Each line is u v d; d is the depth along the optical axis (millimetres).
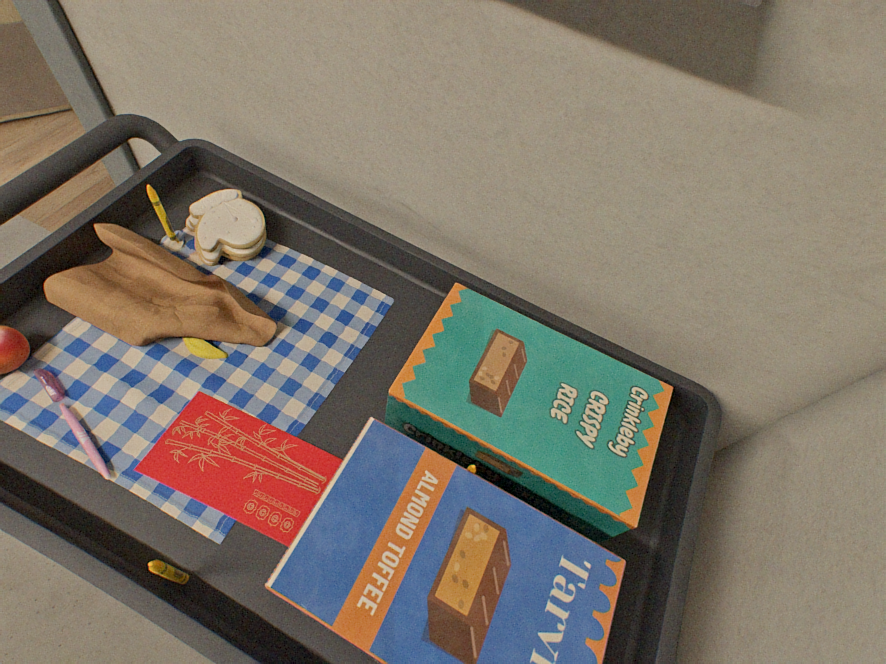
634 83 432
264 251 669
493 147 537
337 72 564
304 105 622
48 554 437
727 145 434
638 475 480
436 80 513
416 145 583
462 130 540
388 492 444
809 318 518
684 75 412
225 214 650
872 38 354
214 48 627
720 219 483
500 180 563
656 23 396
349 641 400
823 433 554
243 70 629
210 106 707
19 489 500
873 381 527
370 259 684
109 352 575
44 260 583
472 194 596
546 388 514
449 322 540
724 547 616
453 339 530
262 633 462
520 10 432
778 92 394
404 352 618
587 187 520
